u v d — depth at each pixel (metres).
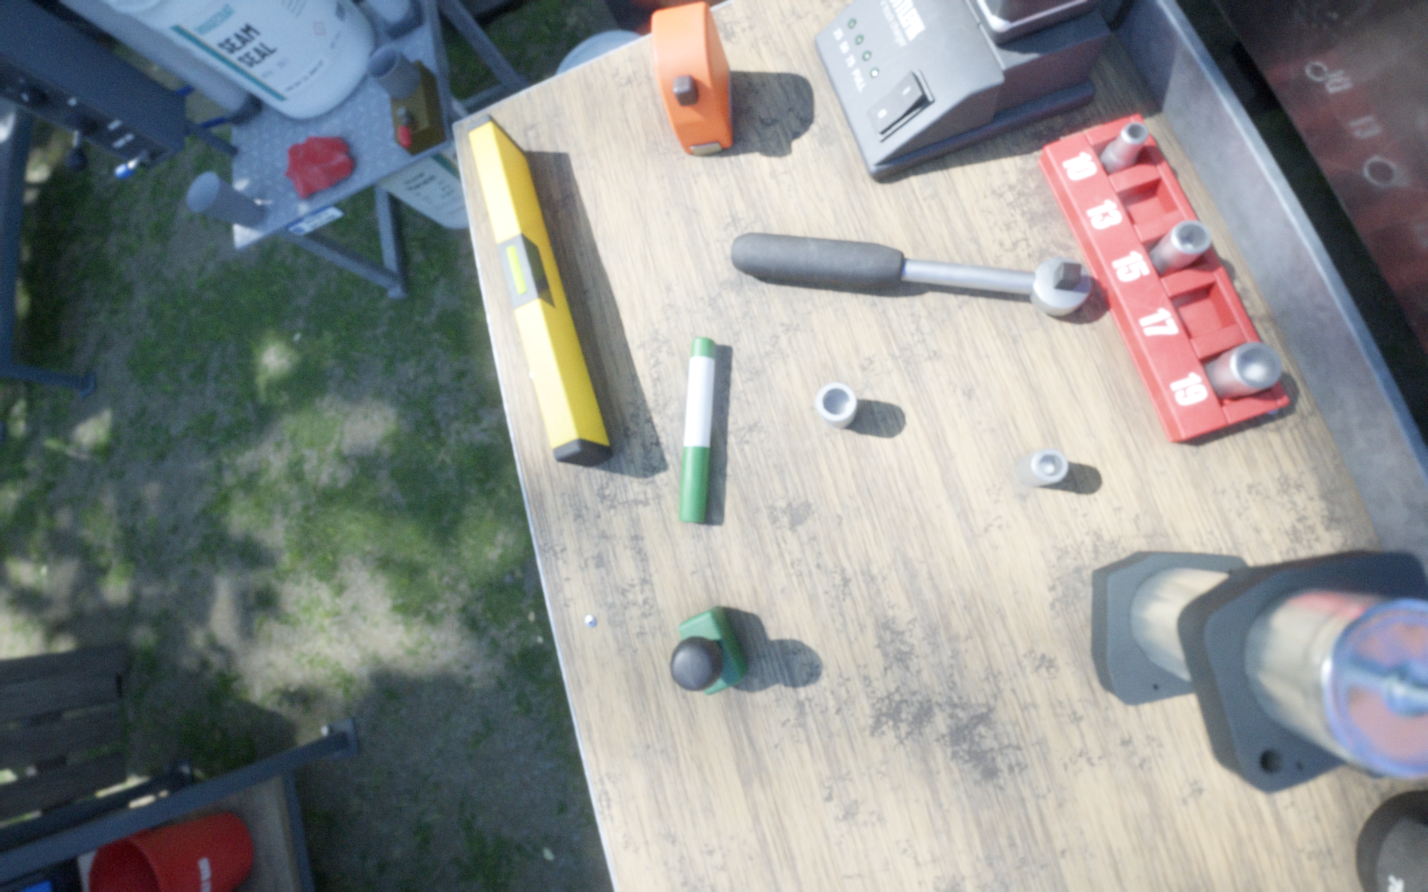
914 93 0.375
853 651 0.373
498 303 0.470
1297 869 0.303
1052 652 0.350
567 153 0.482
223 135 1.732
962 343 0.393
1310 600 0.183
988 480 0.375
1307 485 0.337
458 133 0.510
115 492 1.569
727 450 0.412
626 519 0.418
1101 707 0.340
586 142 0.480
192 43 0.855
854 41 0.415
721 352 0.425
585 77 0.493
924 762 0.354
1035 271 0.370
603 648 0.405
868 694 0.367
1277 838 0.308
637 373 0.435
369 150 1.020
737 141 0.453
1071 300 0.360
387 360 1.443
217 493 1.485
